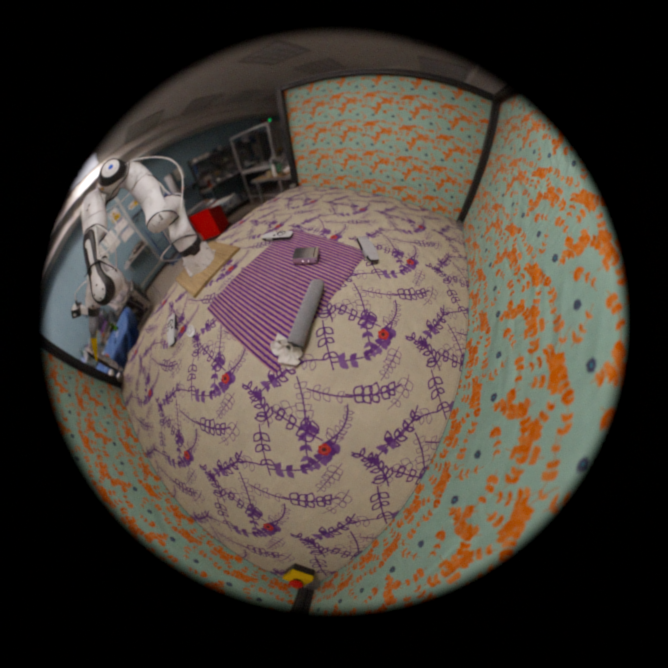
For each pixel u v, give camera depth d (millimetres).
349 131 553
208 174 2102
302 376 393
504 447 110
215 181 2216
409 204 826
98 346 878
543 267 130
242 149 2325
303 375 394
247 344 436
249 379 391
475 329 373
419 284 510
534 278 158
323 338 438
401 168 657
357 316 464
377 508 218
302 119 524
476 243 489
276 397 370
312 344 432
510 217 236
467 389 300
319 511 222
